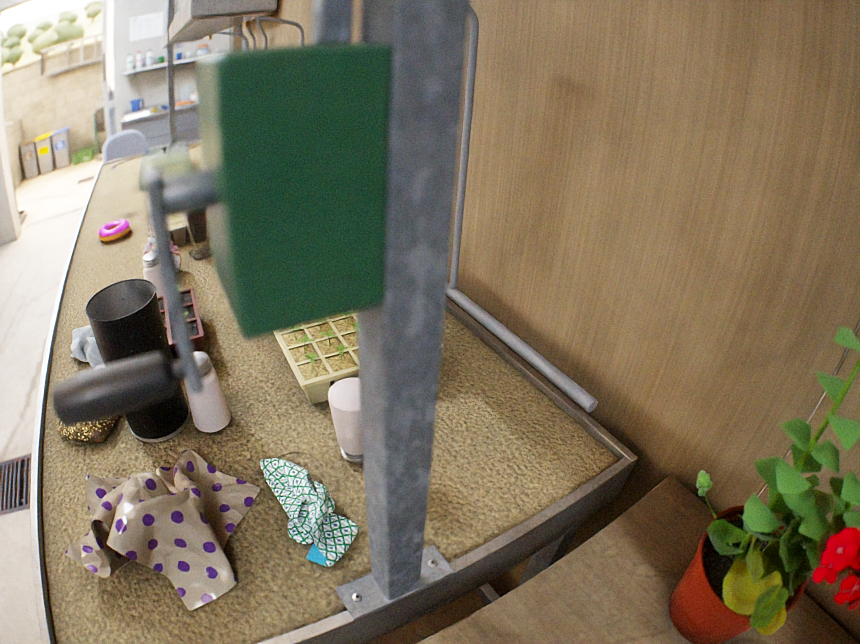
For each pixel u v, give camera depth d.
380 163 0.190
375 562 0.404
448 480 0.576
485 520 0.526
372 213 0.200
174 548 0.409
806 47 0.284
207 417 0.583
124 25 2.759
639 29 0.447
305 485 0.506
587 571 0.452
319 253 0.196
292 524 0.497
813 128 0.315
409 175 0.203
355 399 0.529
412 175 0.204
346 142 0.177
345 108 0.169
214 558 0.419
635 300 0.584
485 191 0.788
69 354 0.705
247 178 0.163
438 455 0.610
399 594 0.417
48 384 0.630
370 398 0.285
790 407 0.410
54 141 4.871
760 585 0.265
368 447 0.316
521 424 0.665
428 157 0.203
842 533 0.206
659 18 0.418
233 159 0.156
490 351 0.804
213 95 0.148
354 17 1.003
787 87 0.323
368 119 0.177
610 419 0.670
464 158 0.701
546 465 0.601
